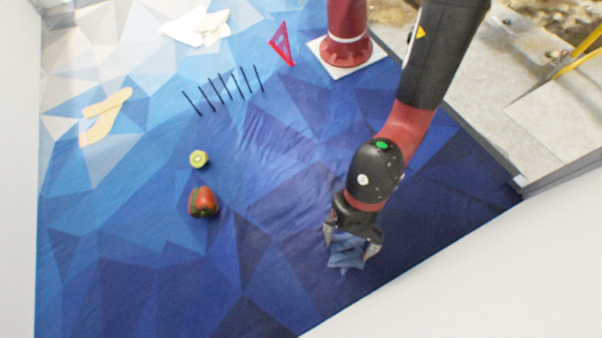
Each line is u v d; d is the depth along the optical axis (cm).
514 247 25.6
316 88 90.2
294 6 113.8
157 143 85.3
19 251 67.5
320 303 59.4
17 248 67.4
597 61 180.7
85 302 64.2
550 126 165.0
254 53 101.7
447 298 21.7
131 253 68.9
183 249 68.1
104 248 70.2
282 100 89.1
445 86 42.8
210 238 68.8
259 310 59.9
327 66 92.9
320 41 99.5
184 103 92.6
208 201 66.8
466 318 15.6
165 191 76.7
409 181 71.2
